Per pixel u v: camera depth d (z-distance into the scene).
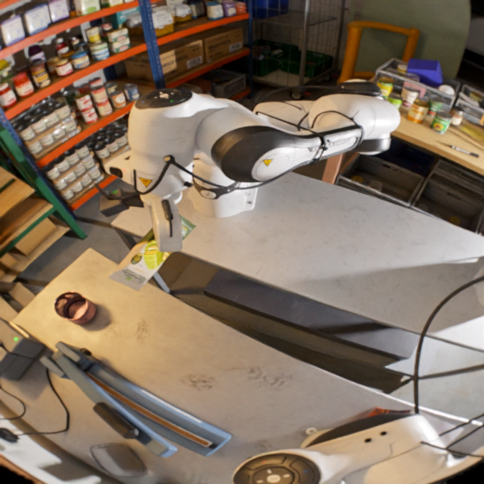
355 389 0.687
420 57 2.276
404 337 1.359
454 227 0.963
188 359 0.749
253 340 0.776
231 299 1.504
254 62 2.620
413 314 0.806
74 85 1.870
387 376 1.466
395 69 1.451
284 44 2.840
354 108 0.544
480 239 0.934
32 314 0.809
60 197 1.852
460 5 1.405
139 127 0.417
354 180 1.877
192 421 0.597
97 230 2.029
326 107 0.549
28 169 1.355
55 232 1.833
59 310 0.784
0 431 0.398
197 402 0.682
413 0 1.658
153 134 0.420
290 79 2.716
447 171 1.714
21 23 0.923
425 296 0.834
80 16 1.097
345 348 1.442
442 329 0.773
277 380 0.714
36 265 1.886
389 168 1.915
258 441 0.614
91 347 0.761
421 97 1.424
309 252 0.927
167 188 0.506
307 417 0.650
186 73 2.036
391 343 1.347
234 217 0.999
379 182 1.857
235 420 0.652
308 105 0.744
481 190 1.662
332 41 2.748
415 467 0.156
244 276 0.915
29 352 0.695
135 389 0.642
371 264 0.899
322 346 1.454
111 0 1.118
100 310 0.823
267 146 0.414
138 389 0.651
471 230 1.685
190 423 0.592
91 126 1.713
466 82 2.923
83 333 0.783
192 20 1.825
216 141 0.437
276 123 0.725
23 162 1.306
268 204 1.024
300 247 0.936
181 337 0.783
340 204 1.020
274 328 1.516
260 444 0.609
